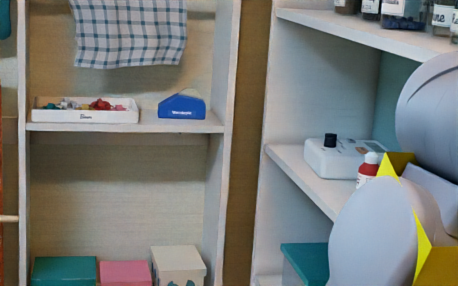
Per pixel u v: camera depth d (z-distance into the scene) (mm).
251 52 1925
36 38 1797
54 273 1812
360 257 337
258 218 1734
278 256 1772
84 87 1854
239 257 2072
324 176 1424
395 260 318
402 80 1582
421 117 345
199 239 2031
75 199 1924
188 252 1947
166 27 1768
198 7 1864
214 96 1878
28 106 1762
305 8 1626
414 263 315
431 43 1007
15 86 1816
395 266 318
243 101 1955
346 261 345
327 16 1426
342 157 1421
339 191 1362
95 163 1911
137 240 1992
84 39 1729
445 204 327
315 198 1344
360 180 1276
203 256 2005
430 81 348
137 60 1762
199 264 1875
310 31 1642
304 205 1751
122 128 1698
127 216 1968
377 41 1081
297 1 1618
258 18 1905
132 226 1978
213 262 1868
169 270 1829
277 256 1771
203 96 1927
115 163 1923
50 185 1900
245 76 1938
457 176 330
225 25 1755
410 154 360
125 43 1754
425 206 325
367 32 1119
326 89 1687
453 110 325
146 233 1992
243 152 1992
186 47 1884
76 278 1793
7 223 1901
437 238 320
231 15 1692
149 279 1848
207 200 1956
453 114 324
